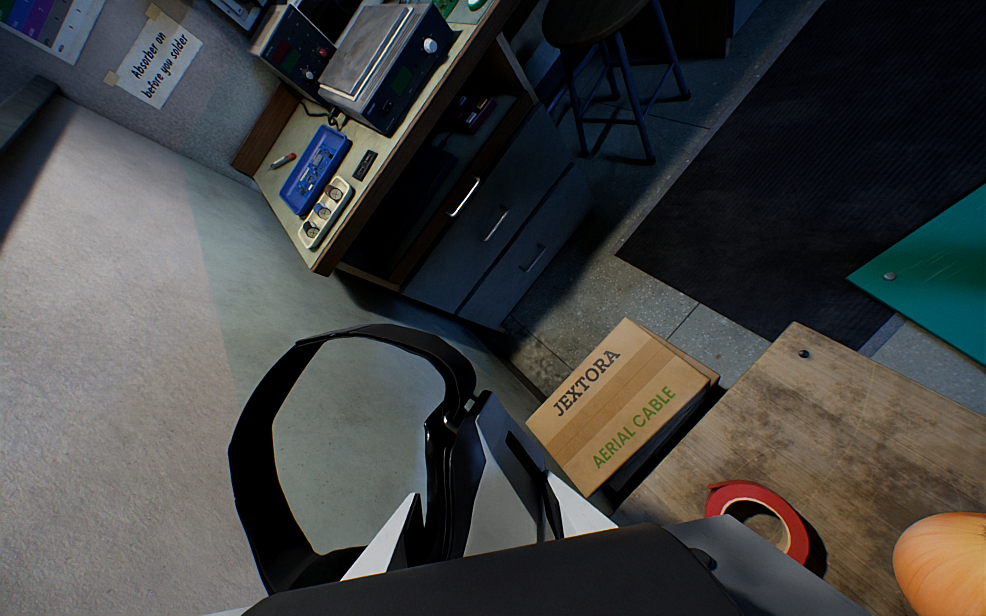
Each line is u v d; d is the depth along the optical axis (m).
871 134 0.867
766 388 0.255
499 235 0.927
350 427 0.418
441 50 0.613
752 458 0.248
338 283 0.810
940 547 0.162
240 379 0.373
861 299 0.791
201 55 0.811
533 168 0.861
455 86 0.620
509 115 0.728
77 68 0.716
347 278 0.881
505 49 0.658
